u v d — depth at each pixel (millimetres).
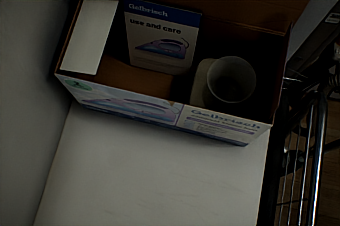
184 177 491
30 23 352
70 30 397
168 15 405
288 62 793
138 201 482
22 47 347
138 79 528
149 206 480
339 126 1714
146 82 527
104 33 386
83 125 511
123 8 415
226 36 428
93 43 385
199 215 477
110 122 512
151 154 499
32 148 420
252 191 486
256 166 496
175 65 500
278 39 405
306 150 566
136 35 457
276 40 409
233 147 503
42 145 448
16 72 345
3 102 333
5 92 333
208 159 498
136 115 479
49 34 400
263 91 454
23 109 376
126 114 488
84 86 401
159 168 494
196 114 398
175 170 494
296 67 810
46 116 441
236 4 371
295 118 689
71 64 383
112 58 537
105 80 527
